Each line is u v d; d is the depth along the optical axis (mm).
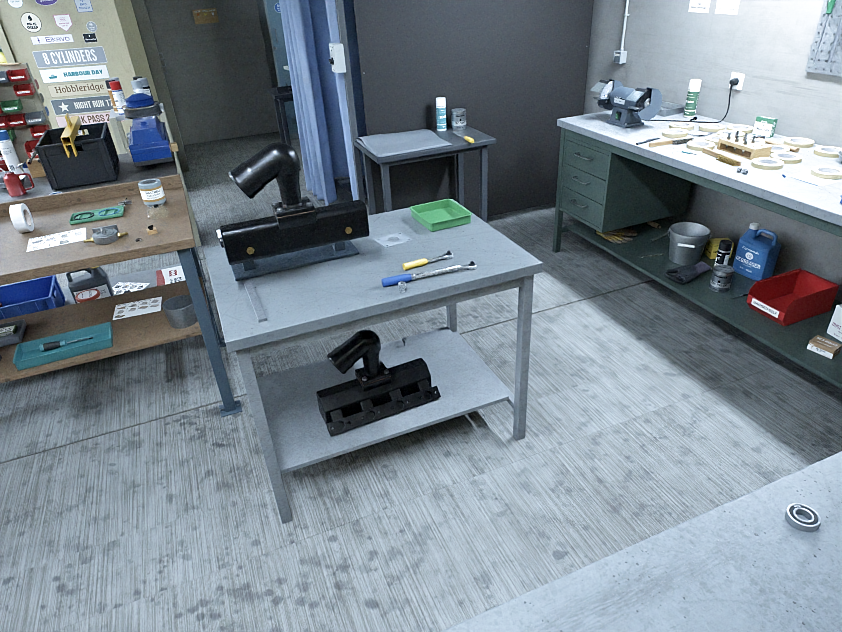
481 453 2446
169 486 2378
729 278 3054
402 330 3294
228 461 2482
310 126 4846
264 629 1841
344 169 5673
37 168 3084
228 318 1833
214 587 1976
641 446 2432
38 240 2338
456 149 3594
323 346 3197
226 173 6046
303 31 4341
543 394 2752
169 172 3056
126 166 3196
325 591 1942
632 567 968
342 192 5352
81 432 2690
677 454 2384
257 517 2220
